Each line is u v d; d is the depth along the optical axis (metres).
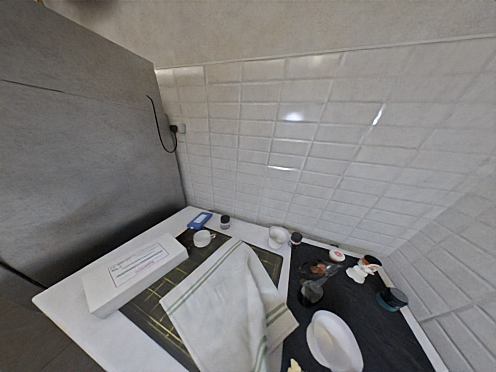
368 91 0.471
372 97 0.475
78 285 0.470
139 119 0.649
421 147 0.495
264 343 0.309
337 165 0.621
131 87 0.586
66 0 0.679
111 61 0.509
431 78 0.412
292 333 0.395
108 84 0.519
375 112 0.491
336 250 0.665
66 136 0.462
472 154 0.460
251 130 0.679
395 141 0.511
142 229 0.833
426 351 0.381
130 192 0.706
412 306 0.573
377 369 0.343
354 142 0.557
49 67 0.397
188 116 0.762
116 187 0.641
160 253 0.539
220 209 1.069
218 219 0.893
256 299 0.453
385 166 0.560
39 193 0.444
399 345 0.388
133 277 0.445
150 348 0.348
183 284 0.497
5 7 0.323
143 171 0.737
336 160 0.613
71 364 0.686
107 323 0.386
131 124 0.624
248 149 0.735
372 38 0.413
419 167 0.524
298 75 0.514
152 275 0.475
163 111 0.744
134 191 0.723
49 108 0.416
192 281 0.509
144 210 0.809
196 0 0.510
